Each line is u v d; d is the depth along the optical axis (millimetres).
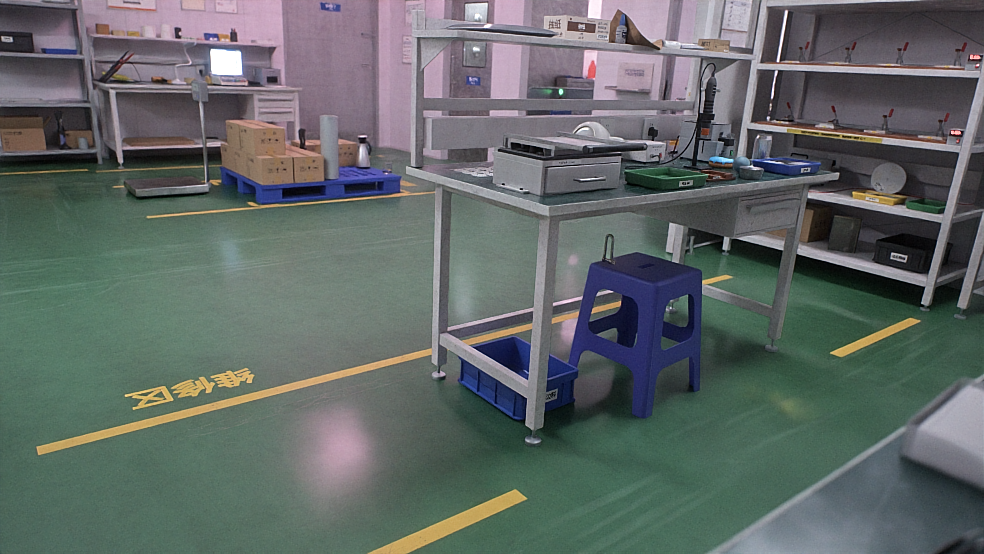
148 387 2238
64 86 6394
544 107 2460
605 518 1700
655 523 1691
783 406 2328
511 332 2851
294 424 2059
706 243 4444
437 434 2044
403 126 8327
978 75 3068
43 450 1864
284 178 5082
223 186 5607
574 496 1781
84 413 2061
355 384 2330
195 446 1919
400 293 3259
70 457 1839
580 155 1865
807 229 4016
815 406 2339
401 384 2347
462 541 1593
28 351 2454
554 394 2204
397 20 8074
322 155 5232
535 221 4913
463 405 2225
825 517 538
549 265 1837
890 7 3552
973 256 3212
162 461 1842
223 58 6992
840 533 519
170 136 7072
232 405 2151
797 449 2062
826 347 2862
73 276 3265
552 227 1805
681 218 2535
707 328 3008
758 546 500
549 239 1810
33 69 6214
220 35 7008
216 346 2574
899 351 2858
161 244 3869
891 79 3913
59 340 2557
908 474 603
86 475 1766
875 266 3589
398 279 3464
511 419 2152
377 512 1679
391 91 8431
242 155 5262
